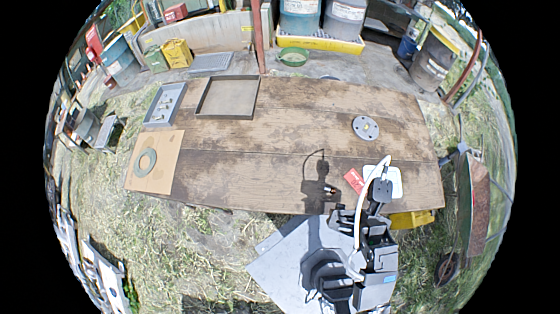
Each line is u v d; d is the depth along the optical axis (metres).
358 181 0.630
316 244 0.593
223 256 1.213
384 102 0.800
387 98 0.813
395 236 1.237
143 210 1.339
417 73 1.922
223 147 0.700
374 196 0.294
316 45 2.158
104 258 0.986
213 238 1.270
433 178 0.627
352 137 0.713
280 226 1.315
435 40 1.304
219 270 1.164
